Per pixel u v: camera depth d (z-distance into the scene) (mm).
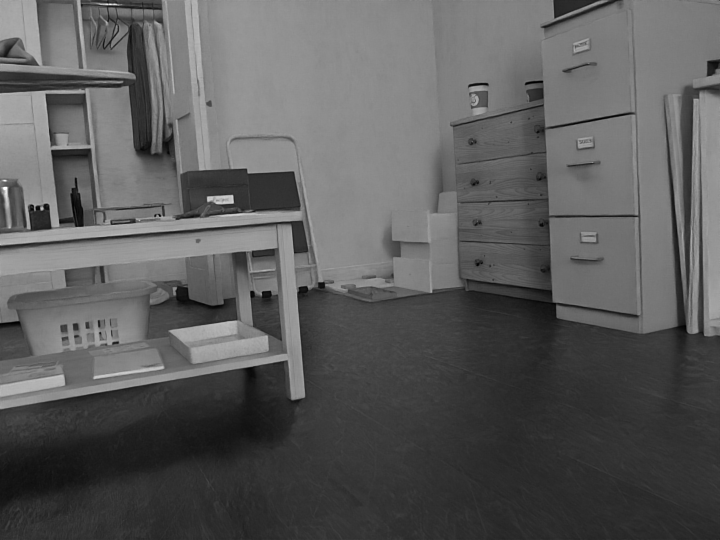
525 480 1045
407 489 1045
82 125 3758
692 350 1753
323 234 3661
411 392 1565
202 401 1611
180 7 3061
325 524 949
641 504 936
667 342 1860
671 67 1965
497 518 930
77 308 1856
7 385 1322
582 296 2172
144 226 1353
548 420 1309
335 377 1748
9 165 3015
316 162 3616
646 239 1964
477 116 2851
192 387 1746
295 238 3414
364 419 1397
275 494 1060
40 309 1815
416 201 3900
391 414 1416
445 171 3927
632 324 2012
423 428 1316
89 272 3826
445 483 1057
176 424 1448
